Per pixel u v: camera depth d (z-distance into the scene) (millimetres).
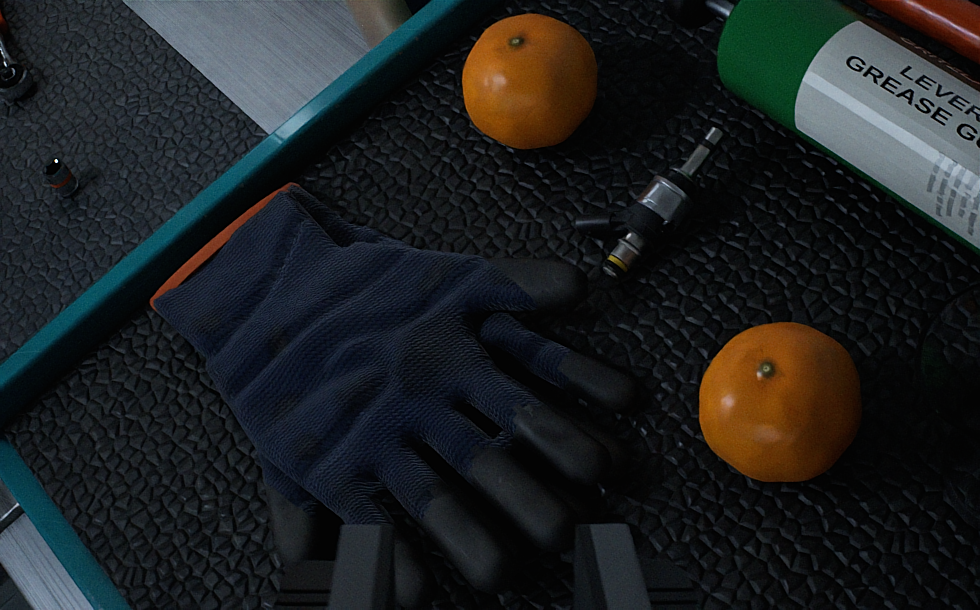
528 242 753
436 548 683
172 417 759
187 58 1017
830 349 626
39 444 774
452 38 836
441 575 675
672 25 797
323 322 729
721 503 655
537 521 647
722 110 760
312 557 685
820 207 716
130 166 977
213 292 765
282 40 1000
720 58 725
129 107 1005
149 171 970
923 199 660
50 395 789
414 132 809
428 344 709
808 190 723
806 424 614
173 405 763
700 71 776
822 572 627
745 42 712
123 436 762
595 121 779
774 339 628
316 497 693
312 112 813
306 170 816
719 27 788
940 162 648
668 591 218
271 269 761
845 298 688
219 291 763
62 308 932
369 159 808
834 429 619
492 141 791
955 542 617
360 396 704
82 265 946
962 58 736
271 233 770
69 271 946
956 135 646
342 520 703
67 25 1066
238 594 698
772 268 707
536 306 711
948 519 623
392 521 675
